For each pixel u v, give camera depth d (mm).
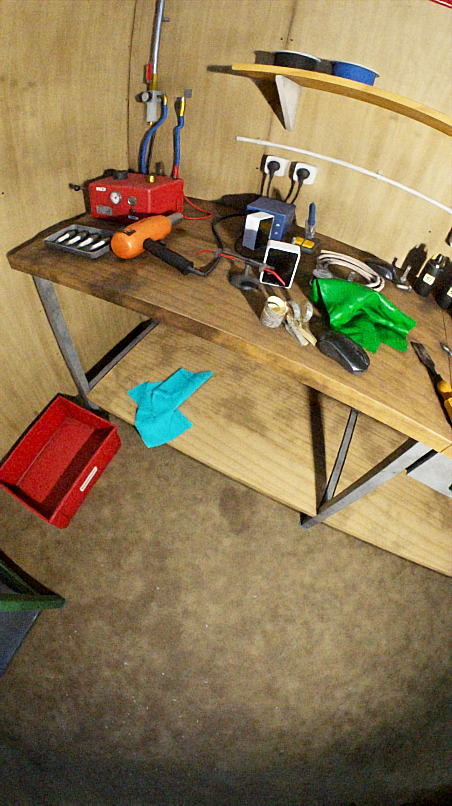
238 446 1205
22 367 1033
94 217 791
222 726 733
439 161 518
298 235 812
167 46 465
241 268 668
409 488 1182
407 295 734
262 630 977
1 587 762
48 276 629
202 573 1083
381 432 1333
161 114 717
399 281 779
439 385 510
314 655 927
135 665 842
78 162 733
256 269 674
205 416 1265
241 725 741
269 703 803
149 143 833
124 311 1512
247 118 658
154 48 455
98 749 593
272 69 387
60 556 1029
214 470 1337
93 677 782
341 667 897
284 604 1043
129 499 1212
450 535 1067
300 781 570
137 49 481
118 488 1231
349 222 819
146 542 1123
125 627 922
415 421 470
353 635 978
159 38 420
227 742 691
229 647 929
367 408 504
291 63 378
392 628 993
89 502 1177
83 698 721
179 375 1362
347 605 1052
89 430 1359
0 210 603
